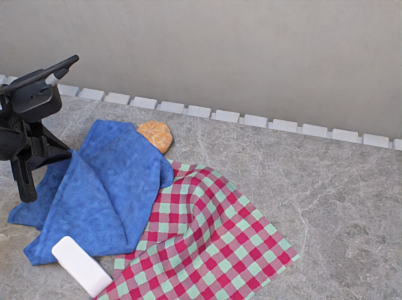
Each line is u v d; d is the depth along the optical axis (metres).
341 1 0.736
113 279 0.685
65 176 0.661
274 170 0.757
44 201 0.733
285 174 0.752
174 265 0.664
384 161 0.753
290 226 0.710
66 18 0.906
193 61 0.936
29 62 1.059
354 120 0.990
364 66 0.847
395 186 0.732
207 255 0.694
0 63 1.087
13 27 0.963
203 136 0.796
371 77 0.868
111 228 0.688
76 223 0.681
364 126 1.001
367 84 0.886
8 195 0.763
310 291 0.662
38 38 0.977
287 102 0.985
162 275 0.674
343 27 0.780
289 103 0.987
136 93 1.075
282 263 0.682
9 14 0.931
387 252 0.683
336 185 0.738
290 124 0.798
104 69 1.022
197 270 0.685
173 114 0.821
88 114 0.831
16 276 0.697
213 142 0.789
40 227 0.713
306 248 0.692
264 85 0.953
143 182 0.721
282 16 0.787
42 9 0.898
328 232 0.702
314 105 0.975
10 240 0.725
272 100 0.990
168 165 0.723
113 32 0.912
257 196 0.737
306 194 0.734
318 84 0.916
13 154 0.571
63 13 0.895
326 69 0.875
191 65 0.948
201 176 0.726
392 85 0.874
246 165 0.764
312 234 0.702
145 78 1.018
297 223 0.712
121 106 0.835
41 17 0.918
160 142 0.751
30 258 0.701
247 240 0.695
